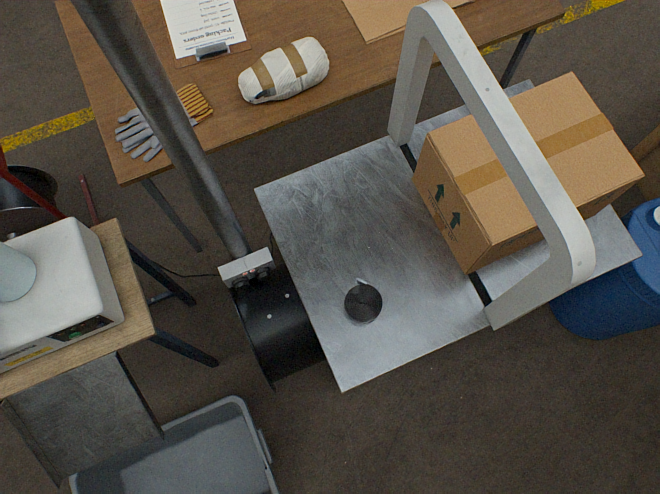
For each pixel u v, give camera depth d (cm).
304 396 208.3
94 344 129.2
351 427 204.8
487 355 213.1
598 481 199.1
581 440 203.4
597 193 124.1
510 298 121.6
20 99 248.7
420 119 245.5
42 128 244.1
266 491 197.2
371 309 138.7
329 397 208.2
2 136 242.9
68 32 163.8
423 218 149.7
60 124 244.7
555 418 205.8
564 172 125.7
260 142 242.0
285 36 163.4
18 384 126.3
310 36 163.4
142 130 152.2
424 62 121.2
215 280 222.4
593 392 208.8
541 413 206.4
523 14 165.9
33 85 251.0
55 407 130.0
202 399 208.0
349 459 201.4
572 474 199.8
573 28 260.7
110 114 155.2
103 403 132.7
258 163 238.8
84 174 237.1
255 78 147.2
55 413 130.4
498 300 128.8
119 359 128.5
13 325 115.5
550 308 218.8
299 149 240.9
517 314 121.4
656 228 163.2
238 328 216.4
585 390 209.0
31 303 117.0
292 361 164.6
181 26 163.9
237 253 146.6
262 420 205.6
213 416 188.0
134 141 149.5
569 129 129.1
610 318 183.0
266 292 164.1
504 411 206.6
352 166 154.6
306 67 148.3
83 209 232.1
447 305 142.2
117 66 69.8
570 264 91.7
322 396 208.3
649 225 164.4
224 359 212.6
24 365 127.7
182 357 212.9
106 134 153.2
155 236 228.3
